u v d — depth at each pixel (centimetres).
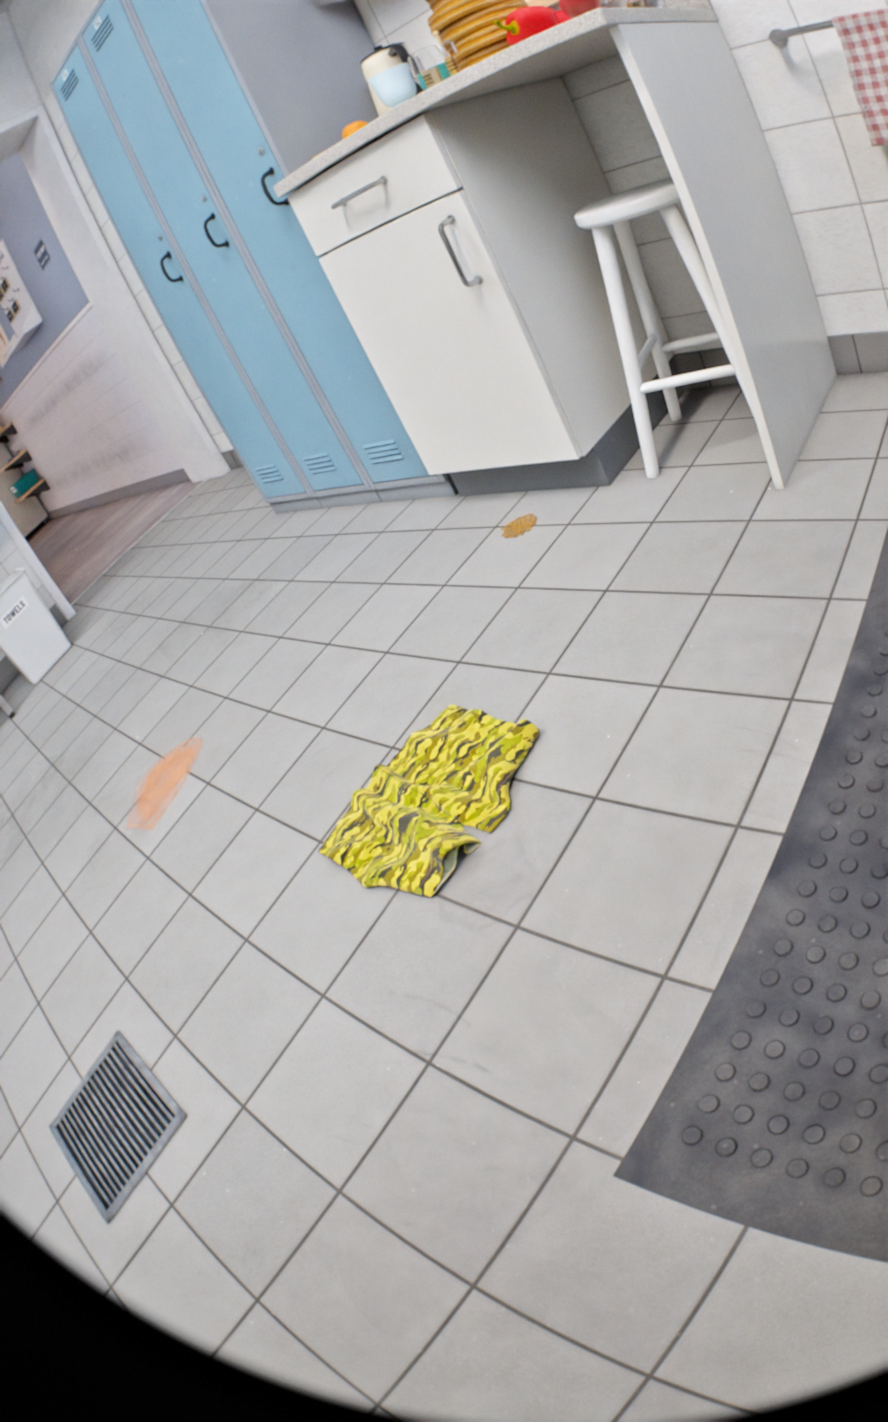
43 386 399.4
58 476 491.3
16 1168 64.6
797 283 142.0
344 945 88.7
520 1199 54.4
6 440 515.4
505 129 127.8
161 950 98.3
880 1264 37.4
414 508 193.8
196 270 176.3
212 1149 66.1
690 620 115.0
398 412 168.5
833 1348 32.0
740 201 119.2
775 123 128.4
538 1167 56.9
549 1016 71.4
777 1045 59.0
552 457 154.8
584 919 80.2
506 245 130.6
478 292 134.3
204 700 158.1
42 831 142.1
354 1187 59.1
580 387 150.7
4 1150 67.7
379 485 200.7
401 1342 41.9
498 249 128.9
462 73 99.8
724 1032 62.5
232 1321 44.4
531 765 103.6
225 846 113.9
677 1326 38.8
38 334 357.3
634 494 153.3
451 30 101.1
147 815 130.1
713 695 100.6
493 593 144.0
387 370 160.7
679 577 124.9
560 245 143.5
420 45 148.1
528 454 157.6
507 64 95.7
